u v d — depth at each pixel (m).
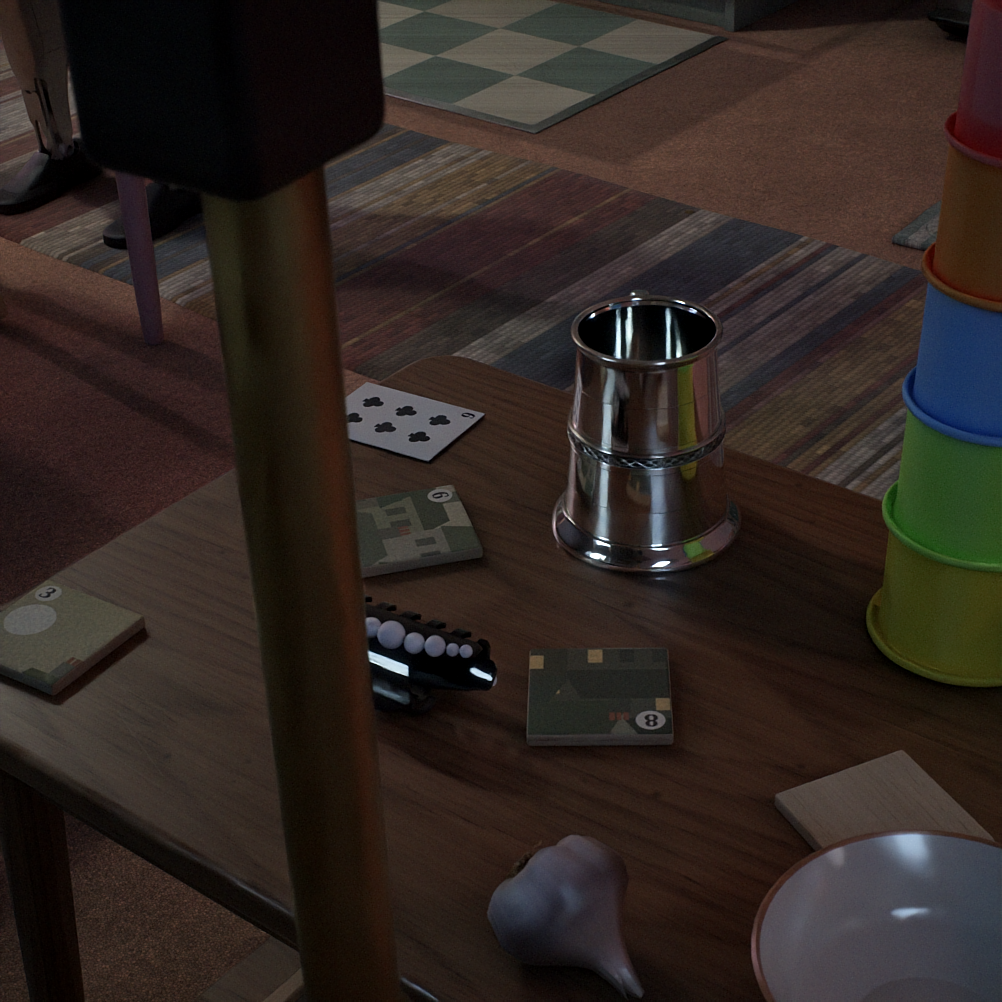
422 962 0.819
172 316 2.534
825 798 0.886
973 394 0.891
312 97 0.391
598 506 1.060
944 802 0.881
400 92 3.214
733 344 2.396
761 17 3.472
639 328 1.082
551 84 3.221
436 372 1.271
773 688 0.970
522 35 3.441
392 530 1.094
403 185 2.871
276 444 0.434
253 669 1.001
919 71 3.211
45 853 1.064
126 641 1.026
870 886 0.800
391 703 0.948
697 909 0.840
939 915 0.801
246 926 1.571
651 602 1.038
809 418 2.232
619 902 0.798
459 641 0.942
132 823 0.907
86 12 0.385
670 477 1.042
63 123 2.872
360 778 0.491
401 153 2.978
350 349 2.424
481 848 0.878
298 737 0.480
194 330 2.497
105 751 0.948
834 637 1.005
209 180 0.387
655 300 1.071
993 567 0.925
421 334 2.453
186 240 2.730
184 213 2.780
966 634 0.953
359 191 2.856
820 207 2.752
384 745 0.944
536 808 0.900
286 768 0.489
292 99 0.386
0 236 2.776
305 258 0.413
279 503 0.442
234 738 0.953
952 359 0.891
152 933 1.568
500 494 1.138
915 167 2.863
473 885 0.858
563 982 0.806
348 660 0.471
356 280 2.596
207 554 1.095
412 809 0.903
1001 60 0.815
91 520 2.111
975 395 0.891
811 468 2.137
